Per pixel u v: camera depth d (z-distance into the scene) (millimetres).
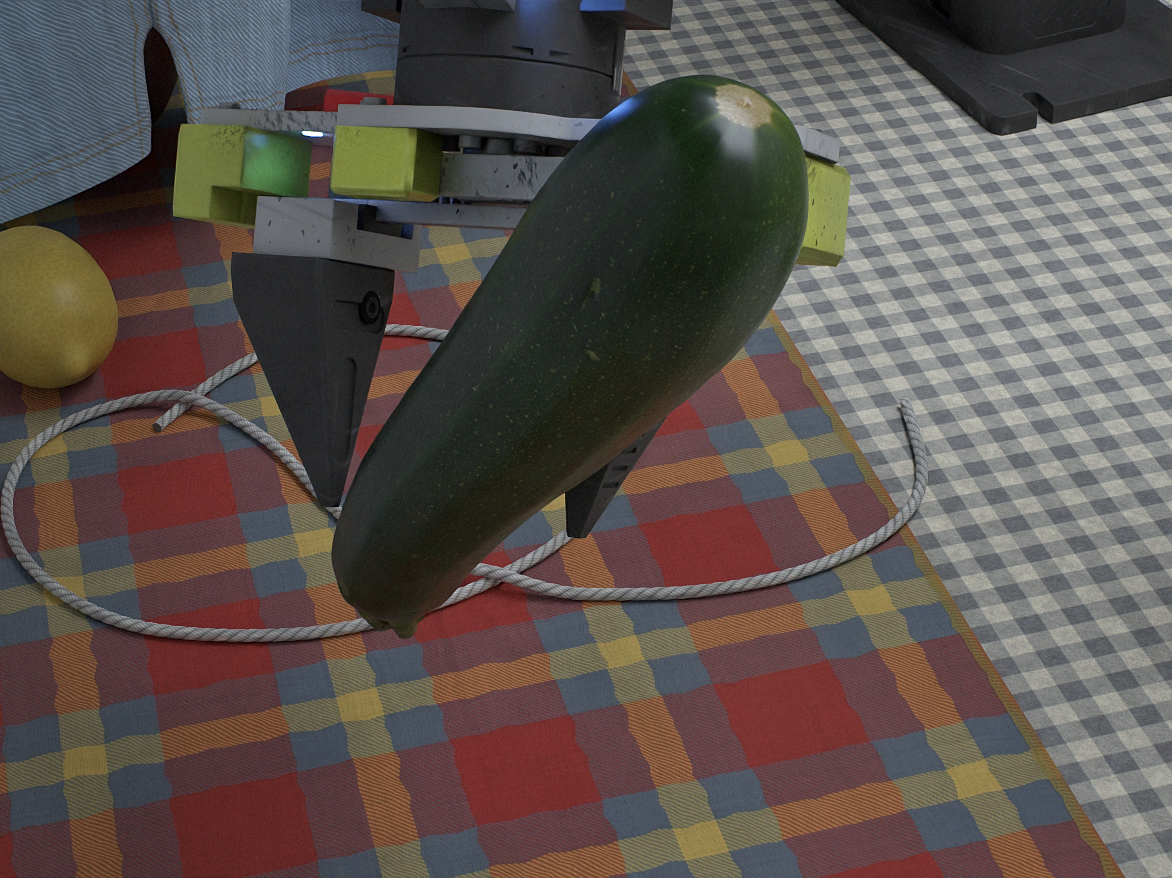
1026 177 946
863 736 677
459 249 912
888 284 882
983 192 937
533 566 747
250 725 690
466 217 535
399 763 674
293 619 729
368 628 722
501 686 700
